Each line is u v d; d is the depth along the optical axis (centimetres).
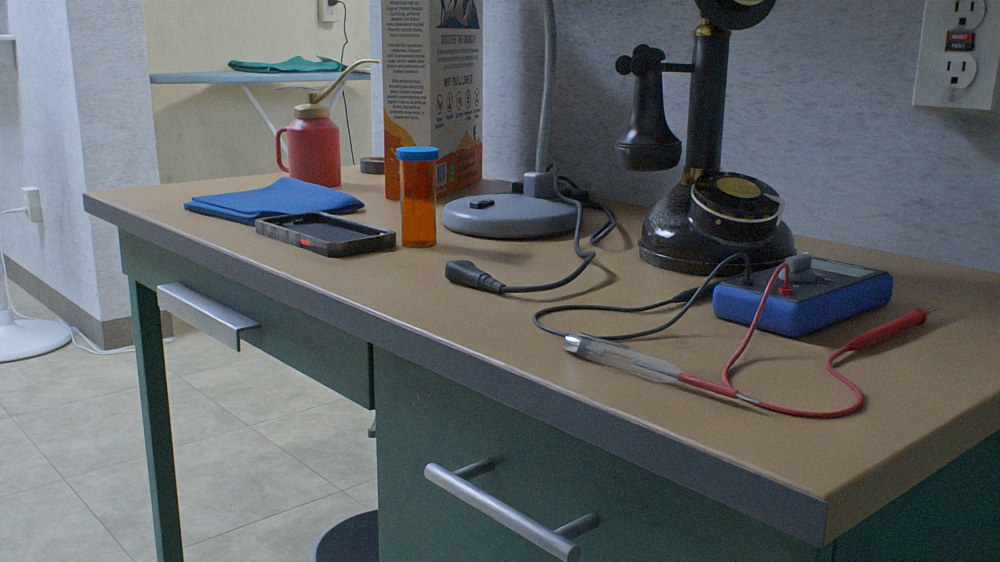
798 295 63.7
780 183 97.4
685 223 80.8
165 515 130.1
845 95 90.2
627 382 55.0
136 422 240.7
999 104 76.7
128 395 258.4
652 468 49.3
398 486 74.5
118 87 279.8
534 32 121.8
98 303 289.8
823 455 45.6
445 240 92.1
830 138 92.2
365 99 387.0
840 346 61.7
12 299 348.8
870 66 87.8
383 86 110.7
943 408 51.6
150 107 287.4
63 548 182.0
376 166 133.7
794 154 95.6
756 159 99.2
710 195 79.3
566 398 53.6
